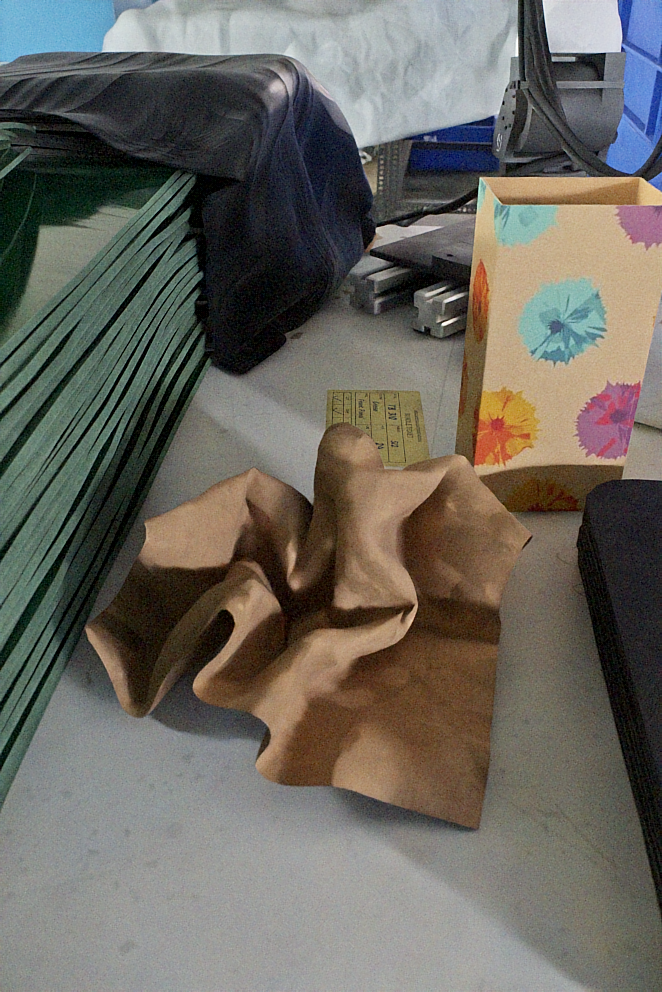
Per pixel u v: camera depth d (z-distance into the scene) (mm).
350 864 289
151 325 472
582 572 406
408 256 719
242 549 399
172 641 329
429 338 670
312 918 273
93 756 327
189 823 302
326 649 326
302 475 499
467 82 3083
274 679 302
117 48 3150
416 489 360
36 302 339
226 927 271
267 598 342
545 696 354
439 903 278
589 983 256
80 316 372
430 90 3119
